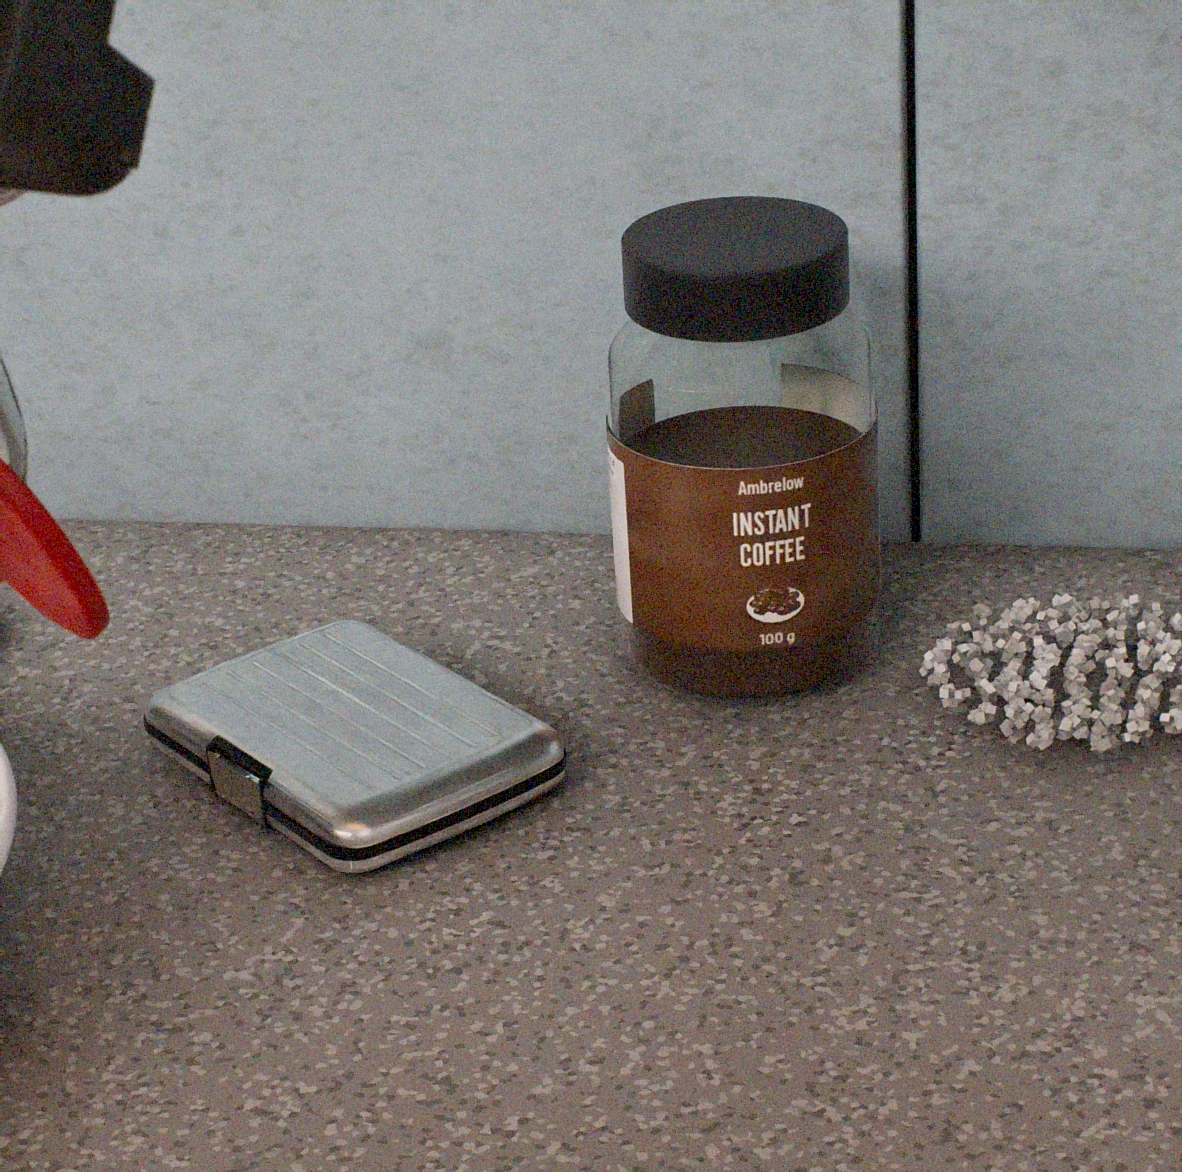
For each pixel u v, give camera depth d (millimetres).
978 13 883
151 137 951
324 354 974
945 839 799
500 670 899
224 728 836
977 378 934
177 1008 751
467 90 924
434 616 933
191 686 860
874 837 802
